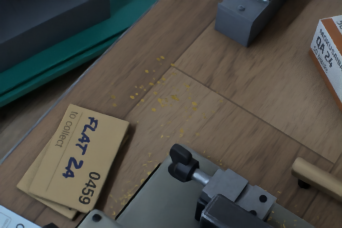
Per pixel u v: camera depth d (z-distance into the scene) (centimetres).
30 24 143.7
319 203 55.1
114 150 54.2
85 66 170.1
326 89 61.7
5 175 52.5
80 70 169.2
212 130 57.6
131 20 161.0
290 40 64.4
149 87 59.1
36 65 150.1
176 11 64.4
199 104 58.8
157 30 62.8
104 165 53.3
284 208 51.2
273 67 62.2
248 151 56.9
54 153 53.3
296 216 51.0
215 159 56.1
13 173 52.7
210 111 58.6
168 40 62.3
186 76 60.3
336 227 54.1
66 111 55.6
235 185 46.0
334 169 57.1
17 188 51.8
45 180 51.8
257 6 61.6
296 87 61.3
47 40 150.6
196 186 51.1
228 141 57.2
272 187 55.4
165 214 49.5
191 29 63.4
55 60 151.6
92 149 54.0
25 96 162.7
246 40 62.2
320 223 54.1
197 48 62.2
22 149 54.0
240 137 57.6
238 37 62.6
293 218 50.7
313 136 58.6
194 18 64.2
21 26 143.1
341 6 68.0
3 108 160.0
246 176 55.6
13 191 51.9
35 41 147.8
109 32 158.1
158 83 59.5
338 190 53.3
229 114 58.7
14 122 158.3
